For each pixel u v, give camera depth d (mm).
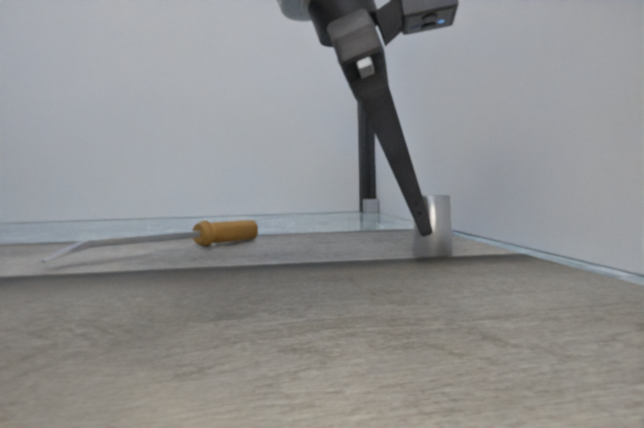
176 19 919
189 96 931
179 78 927
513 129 418
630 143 284
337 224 689
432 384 134
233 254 402
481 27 473
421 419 114
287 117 957
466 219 524
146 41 915
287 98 954
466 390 130
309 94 959
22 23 886
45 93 899
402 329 185
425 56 639
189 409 123
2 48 885
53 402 129
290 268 327
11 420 119
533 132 387
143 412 122
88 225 794
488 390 129
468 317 199
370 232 553
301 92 957
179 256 398
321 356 158
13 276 323
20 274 330
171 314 216
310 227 651
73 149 911
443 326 187
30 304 242
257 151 954
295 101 957
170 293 259
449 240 364
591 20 314
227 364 153
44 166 907
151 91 922
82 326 200
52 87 900
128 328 196
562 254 354
